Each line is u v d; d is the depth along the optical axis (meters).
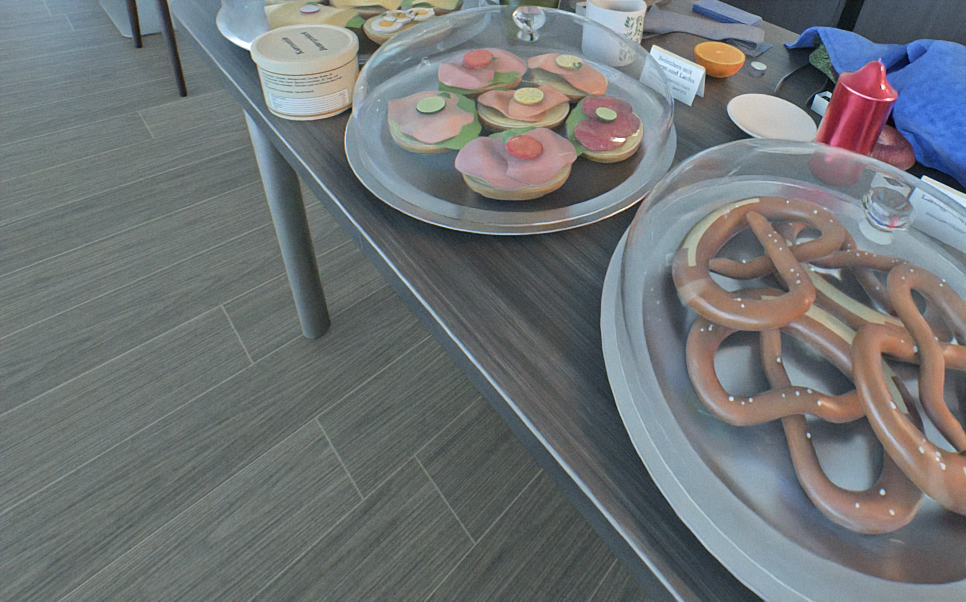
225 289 1.112
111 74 1.708
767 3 2.578
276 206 0.866
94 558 0.730
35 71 1.659
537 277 0.394
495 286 0.381
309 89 0.500
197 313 1.057
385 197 0.424
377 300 1.146
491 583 0.772
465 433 0.942
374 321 1.102
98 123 1.496
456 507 0.845
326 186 0.442
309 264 0.957
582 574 0.797
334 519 0.808
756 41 0.854
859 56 0.750
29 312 1.007
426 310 0.361
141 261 1.138
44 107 1.519
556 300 0.379
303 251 0.934
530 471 0.906
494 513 0.846
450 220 0.413
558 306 0.375
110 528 0.759
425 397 0.985
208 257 1.173
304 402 0.945
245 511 0.799
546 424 0.304
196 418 0.896
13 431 0.841
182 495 0.804
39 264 1.095
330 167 0.463
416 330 1.099
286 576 0.744
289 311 1.091
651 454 0.287
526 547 0.815
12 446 0.824
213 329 1.034
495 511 0.849
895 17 2.105
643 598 0.785
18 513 0.757
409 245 0.401
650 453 0.287
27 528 0.745
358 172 0.444
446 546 0.801
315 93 0.505
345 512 0.817
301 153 0.473
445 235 0.416
